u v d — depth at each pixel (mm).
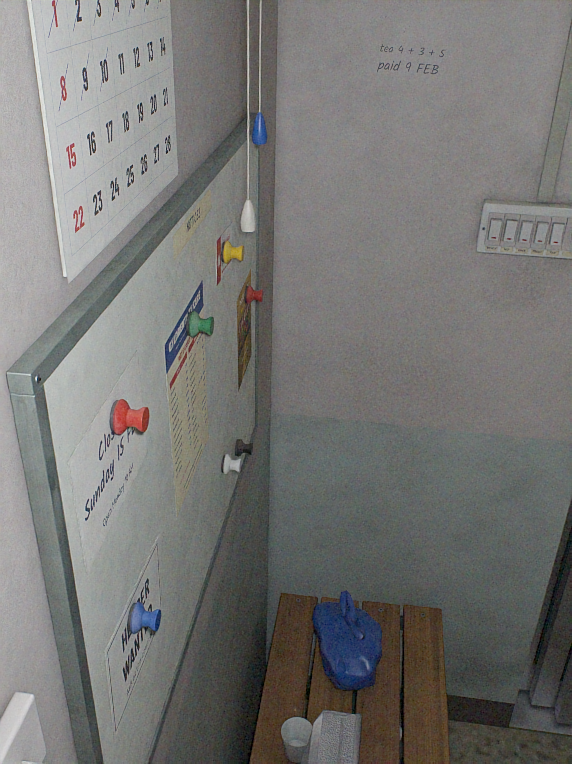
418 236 1379
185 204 712
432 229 1369
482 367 1492
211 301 877
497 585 1766
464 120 1269
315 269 1440
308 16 1224
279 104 1299
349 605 1589
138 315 613
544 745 1967
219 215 876
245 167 1005
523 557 1714
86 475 529
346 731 339
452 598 1806
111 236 562
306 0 1213
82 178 499
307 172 1350
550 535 1672
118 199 569
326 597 1802
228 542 1237
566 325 1423
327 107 1290
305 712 2034
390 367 1521
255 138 865
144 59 597
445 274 1407
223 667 1308
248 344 1159
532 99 1238
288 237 1416
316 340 1515
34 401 432
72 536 516
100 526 568
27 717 465
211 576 1116
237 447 1127
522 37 1195
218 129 891
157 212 673
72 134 477
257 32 1073
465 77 1236
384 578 1806
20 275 436
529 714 2042
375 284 1437
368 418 1589
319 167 1343
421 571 1778
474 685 1944
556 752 1951
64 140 466
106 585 597
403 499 1681
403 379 1530
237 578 1371
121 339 578
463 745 1961
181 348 757
